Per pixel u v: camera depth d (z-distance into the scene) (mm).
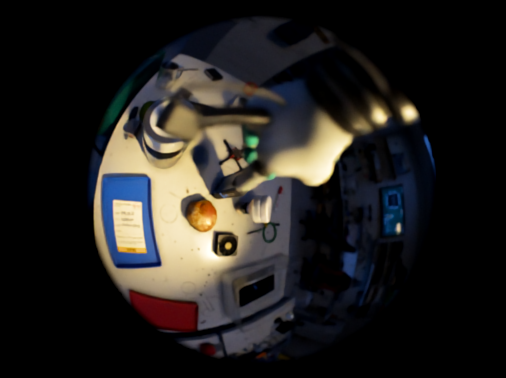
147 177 255
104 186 149
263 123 76
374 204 2058
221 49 832
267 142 81
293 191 2250
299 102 62
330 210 2876
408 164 1300
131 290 135
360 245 2020
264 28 540
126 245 184
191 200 366
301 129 70
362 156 2404
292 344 1483
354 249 1461
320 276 1990
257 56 999
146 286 189
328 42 560
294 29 451
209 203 366
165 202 305
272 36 663
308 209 2604
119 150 192
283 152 78
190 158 375
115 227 168
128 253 182
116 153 184
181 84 331
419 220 1022
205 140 417
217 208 427
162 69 189
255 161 98
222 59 1005
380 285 1185
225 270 405
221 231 425
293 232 2126
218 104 462
